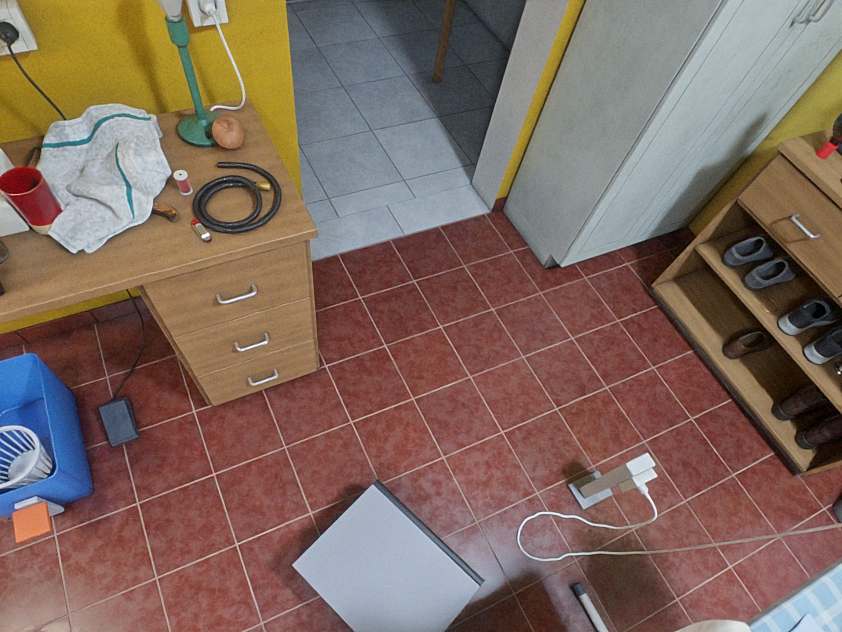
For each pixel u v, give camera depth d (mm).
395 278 1994
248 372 1509
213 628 1372
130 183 1052
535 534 1581
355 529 1372
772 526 1674
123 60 1100
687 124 1487
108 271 968
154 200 1063
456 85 2639
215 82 1228
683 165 1697
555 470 1687
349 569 1323
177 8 924
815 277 1462
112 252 990
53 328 1700
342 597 1289
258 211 1061
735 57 1304
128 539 1455
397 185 2240
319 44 2689
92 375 1678
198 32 1115
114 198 983
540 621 1464
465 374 1824
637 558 1578
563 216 1881
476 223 2180
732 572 1587
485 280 2037
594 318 2004
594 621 1458
